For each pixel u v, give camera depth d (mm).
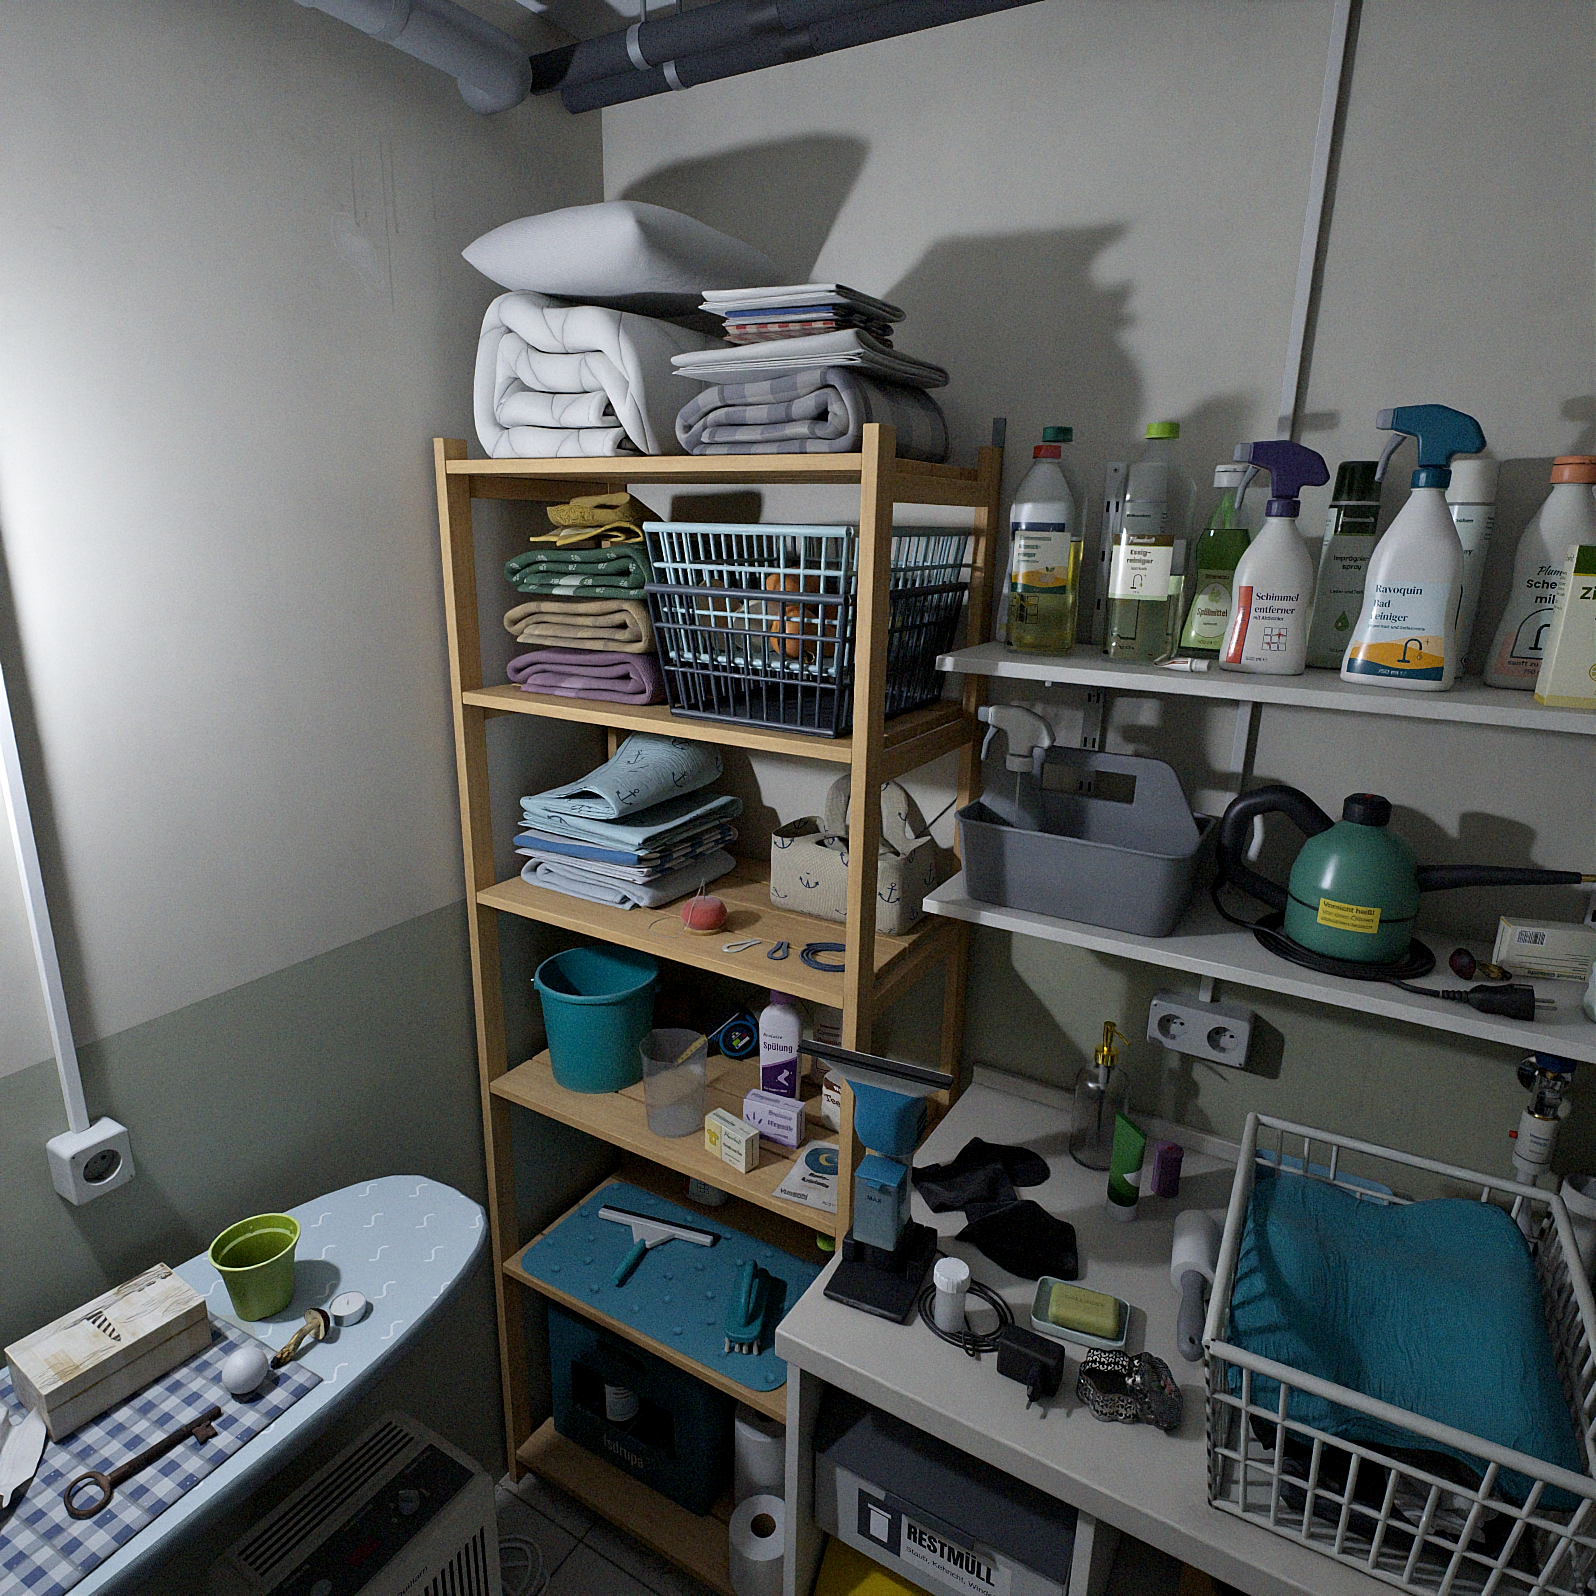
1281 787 1181
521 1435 1880
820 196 1447
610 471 1262
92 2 1003
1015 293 1338
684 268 1296
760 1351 1580
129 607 1116
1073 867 1221
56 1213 1146
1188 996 1416
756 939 1415
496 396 1386
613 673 1424
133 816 1153
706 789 1793
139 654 1132
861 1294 1157
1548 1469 754
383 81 1279
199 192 1113
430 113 1343
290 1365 1081
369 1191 1364
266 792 1288
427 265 1373
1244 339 1214
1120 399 1300
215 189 1127
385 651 1408
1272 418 1217
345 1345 1111
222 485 1183
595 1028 1595
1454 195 1084
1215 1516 918
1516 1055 1231
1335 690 1023
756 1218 1886
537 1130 1840
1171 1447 986
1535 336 1075
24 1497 932
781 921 1485
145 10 1043
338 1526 1320
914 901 1463
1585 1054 971
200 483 1161
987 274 1352
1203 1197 1354
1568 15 1008
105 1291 1207
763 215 1499
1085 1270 1217
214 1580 1257
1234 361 1225
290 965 1354
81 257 1027
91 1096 1159
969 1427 1007
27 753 1052
